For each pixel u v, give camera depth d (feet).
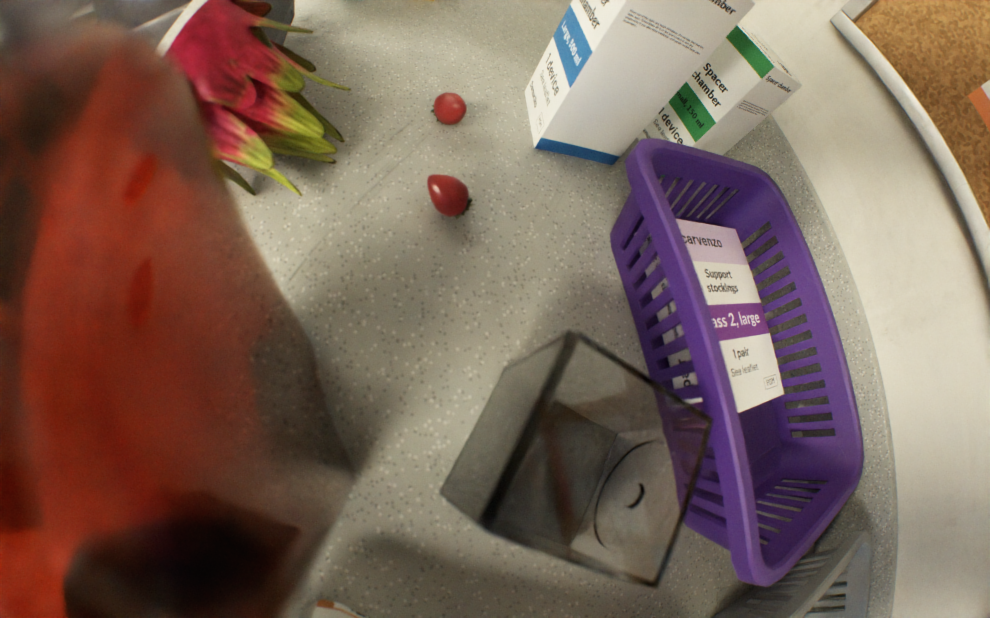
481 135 0.840
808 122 0.842
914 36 0.399
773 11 0.818
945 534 0.401
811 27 0.714
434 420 0.592
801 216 0.887
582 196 0.876
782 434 0.834
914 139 0.528
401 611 0.455
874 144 0.652
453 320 0.663
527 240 0.775
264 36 0.421
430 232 0.706
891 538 0.538
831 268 0.811
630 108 0.757
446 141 0.798
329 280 0.608
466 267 0.707
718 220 0.964
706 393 0.528
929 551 0.431
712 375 0.516
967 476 0.389
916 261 0.590
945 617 0.278
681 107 0.878
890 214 0.650
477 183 0.785
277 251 0.589
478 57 0.958
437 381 0.616
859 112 0.668
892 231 0.651
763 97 0.712
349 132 0.723
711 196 0.855
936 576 0.375
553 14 1.240
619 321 0.785
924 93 0.441
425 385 0.607
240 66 0.379
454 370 0.633
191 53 0.308
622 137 0.853
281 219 0.609
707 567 0.650
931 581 0.384
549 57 0.799
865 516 0.640
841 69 0.676
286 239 0.602
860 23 0.537
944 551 0.384
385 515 0.510
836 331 0.722
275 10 0.554
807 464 0.739
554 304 0.744
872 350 0.704
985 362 0.392
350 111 0.743
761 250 1.043
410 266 0.669
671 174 0.742
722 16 0.498
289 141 0.541
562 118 0.787
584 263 0.805
